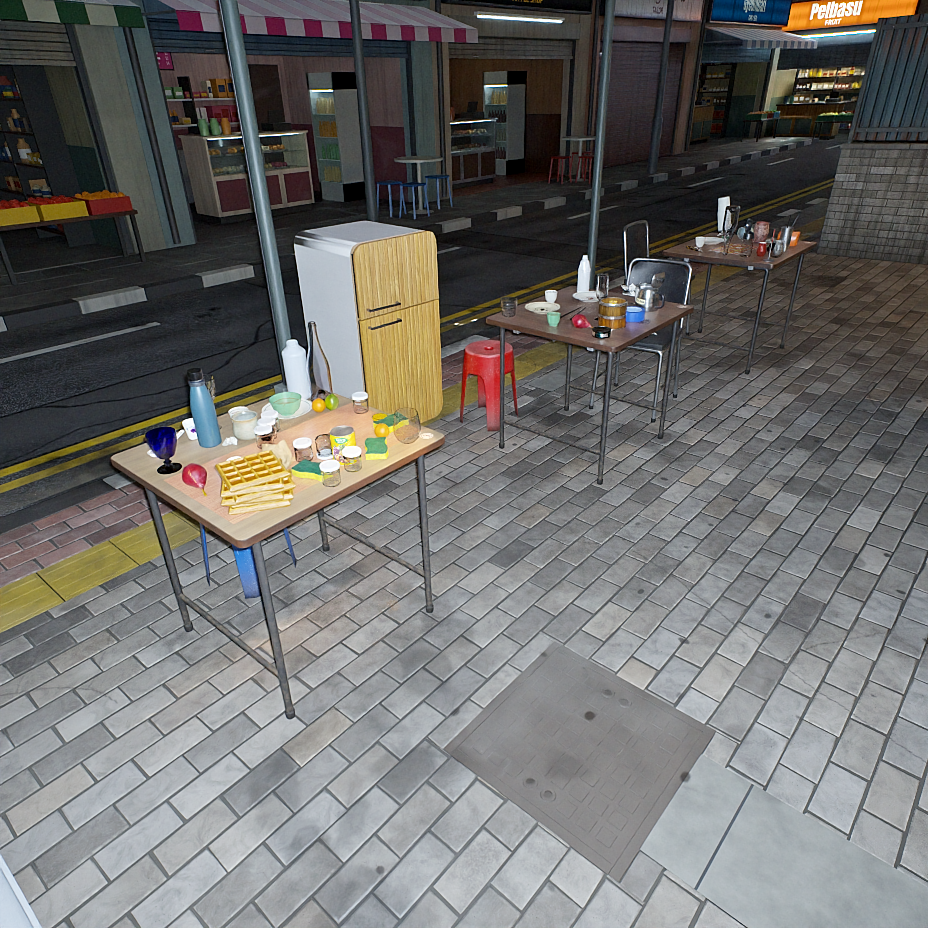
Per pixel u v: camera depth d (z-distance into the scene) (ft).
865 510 10.448
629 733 6.982
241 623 8.550
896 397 14.048
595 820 6.168
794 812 6.214
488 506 10.782
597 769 6.628
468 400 14.470
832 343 16.965
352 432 6.858
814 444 12.352
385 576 9.293
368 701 7.403
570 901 5.583
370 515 10.636
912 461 11.724
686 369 15.735
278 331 12.349
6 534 10.447
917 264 23.513
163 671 7.880
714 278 22.845
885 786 6.439
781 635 8.151
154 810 6.392
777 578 9.076
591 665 7.780
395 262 11.609
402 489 11.311
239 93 10.555
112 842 6.138
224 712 7.340
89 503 11.174
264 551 9.877
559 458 12.122
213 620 7.737
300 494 6.470
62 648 8.269
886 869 5.783
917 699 7.309
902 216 23.317
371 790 6.480
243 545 5.858
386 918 5.510
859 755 6.726
